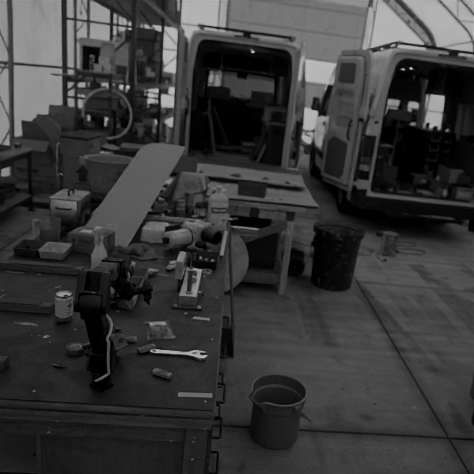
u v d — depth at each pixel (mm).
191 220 3399
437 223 8813
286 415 2725
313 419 3109
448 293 5527
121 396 1587
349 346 4075
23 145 6942
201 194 3837
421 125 10461
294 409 2717
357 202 7436
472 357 4152
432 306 5110
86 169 3922
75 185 3953
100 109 7473
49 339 1858
